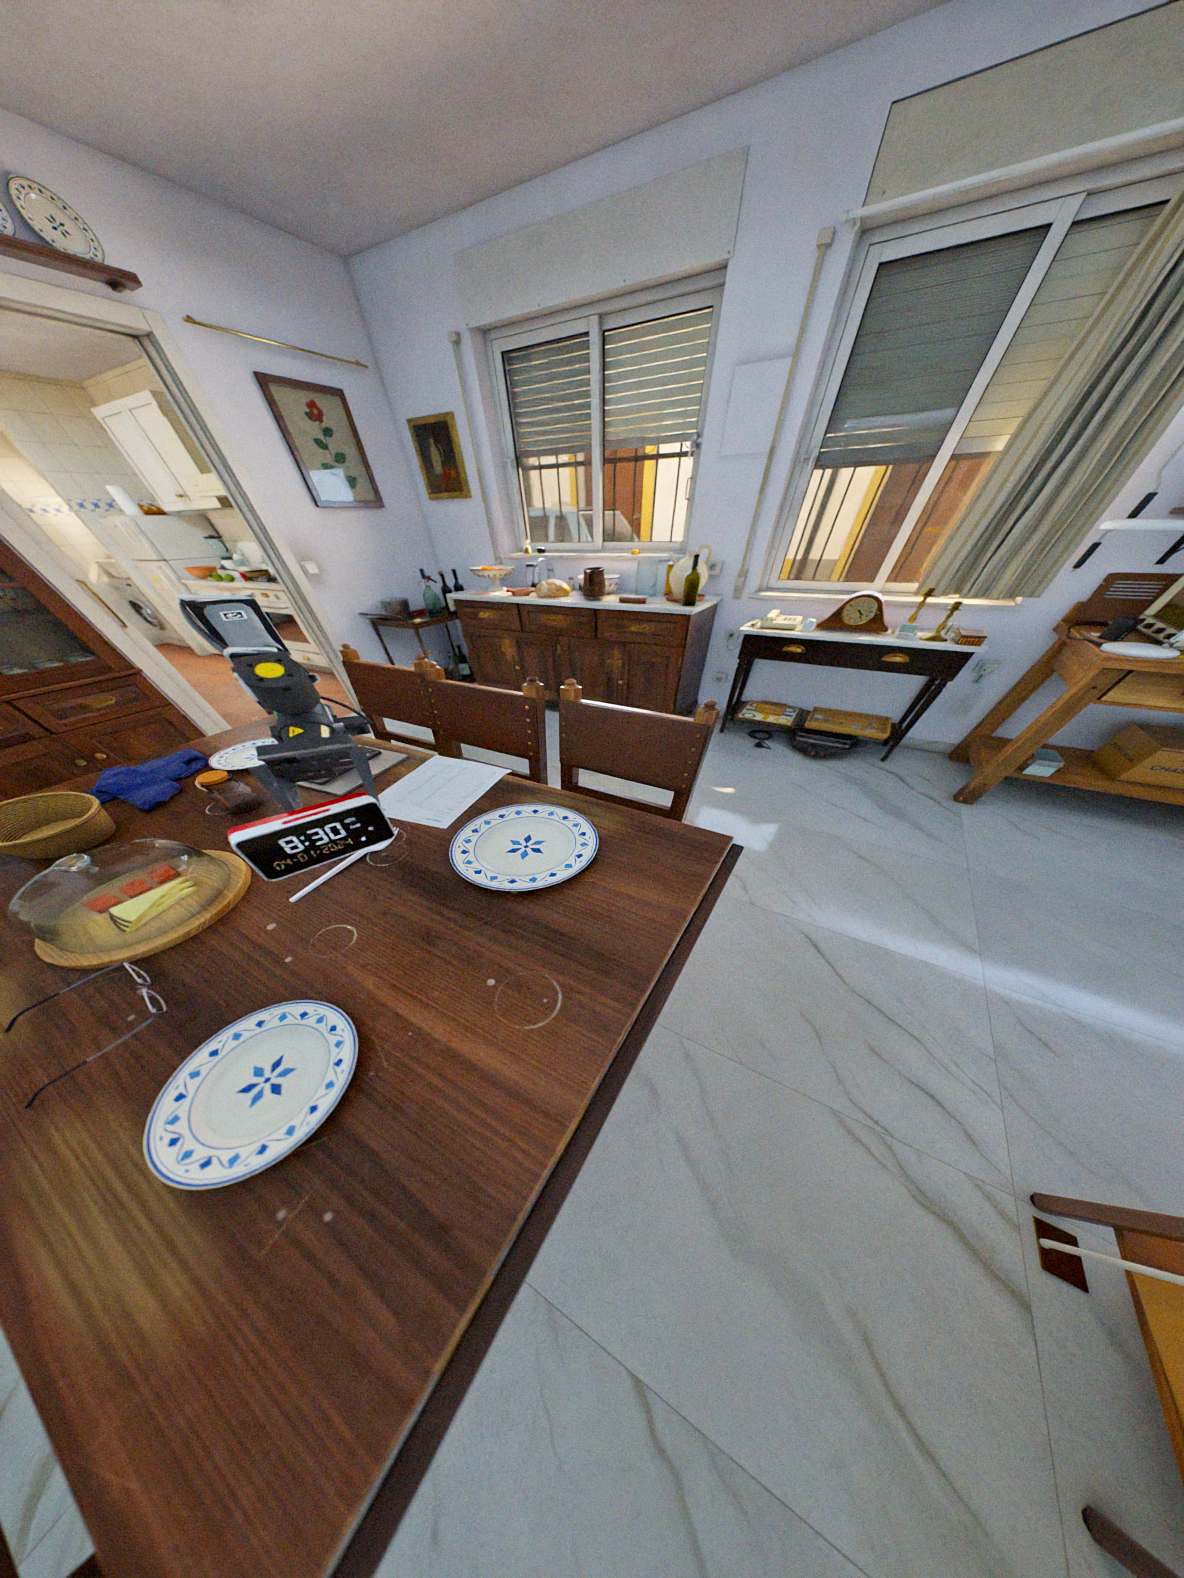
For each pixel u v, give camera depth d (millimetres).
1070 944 1258
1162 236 1022
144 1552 232
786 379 1529
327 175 1409
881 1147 870
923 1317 686
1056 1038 1038
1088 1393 624
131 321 1461
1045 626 1707
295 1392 273
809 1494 565
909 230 1256
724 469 1800
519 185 1476
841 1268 733
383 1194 353
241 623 560
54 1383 279
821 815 1823
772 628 1963
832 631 1884
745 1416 615
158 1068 440
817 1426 607
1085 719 1876
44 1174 370
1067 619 1637
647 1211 799
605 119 1242
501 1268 330
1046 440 1313
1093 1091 943
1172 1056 998
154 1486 248
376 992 505
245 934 583
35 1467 596
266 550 2122
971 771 2094
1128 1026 1058
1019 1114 911
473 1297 305
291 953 555
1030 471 1382
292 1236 333
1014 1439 594
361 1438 259
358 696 1316
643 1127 909
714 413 1684
